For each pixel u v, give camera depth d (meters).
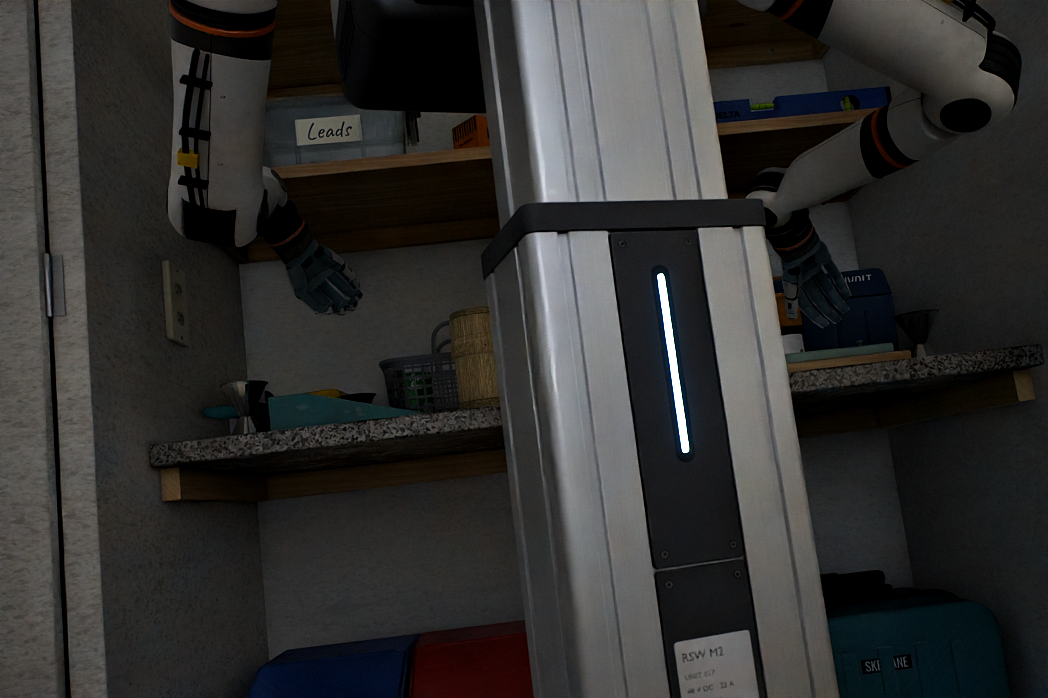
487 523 1.728
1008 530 1.397
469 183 1.593
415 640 1.517
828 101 1.562
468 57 0.745
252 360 1.756
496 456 1.717
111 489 1.069
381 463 1.707
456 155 1.486
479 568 1.716
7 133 1.061
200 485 1.312
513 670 1.331
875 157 1.061
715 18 1.745
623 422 0.527
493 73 0.624
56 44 1.101
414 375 1.527
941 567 1.624
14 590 0.988
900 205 1.624
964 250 1.432
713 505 0.534
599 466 0.519
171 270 1.344
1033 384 1.291
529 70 0.565
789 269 1.308
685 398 0.539
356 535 1.716
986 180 1.350
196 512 1.361
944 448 1.565
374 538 1.716
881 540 1.751
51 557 0.995
